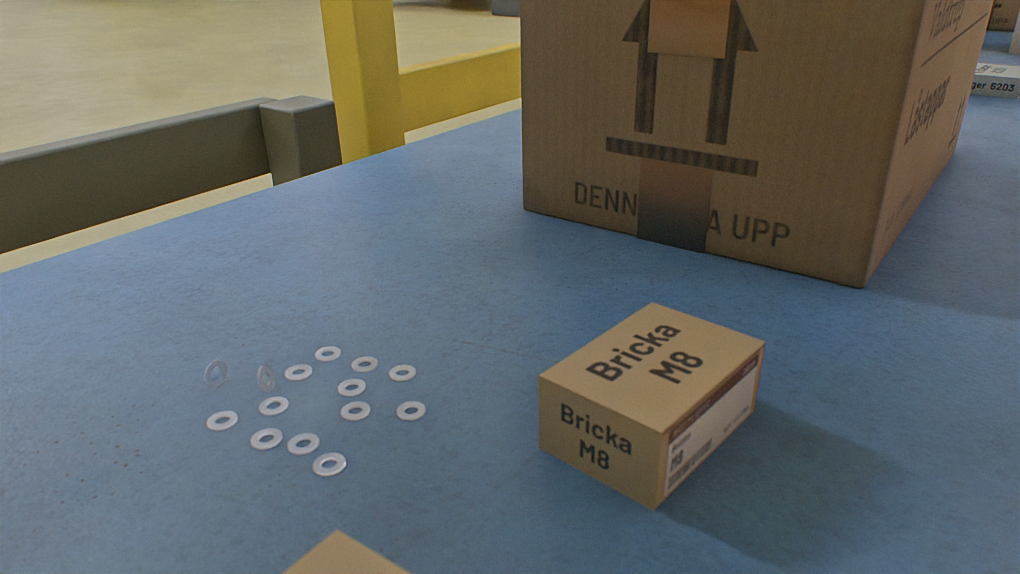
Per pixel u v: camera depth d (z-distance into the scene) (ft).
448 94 3.395
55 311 1.378
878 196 1.298
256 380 1.153
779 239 1.434
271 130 2.644
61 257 1.605
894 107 1.229
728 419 0.978
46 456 0.998
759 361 1.006
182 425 1.053
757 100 1.357
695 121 1.444
